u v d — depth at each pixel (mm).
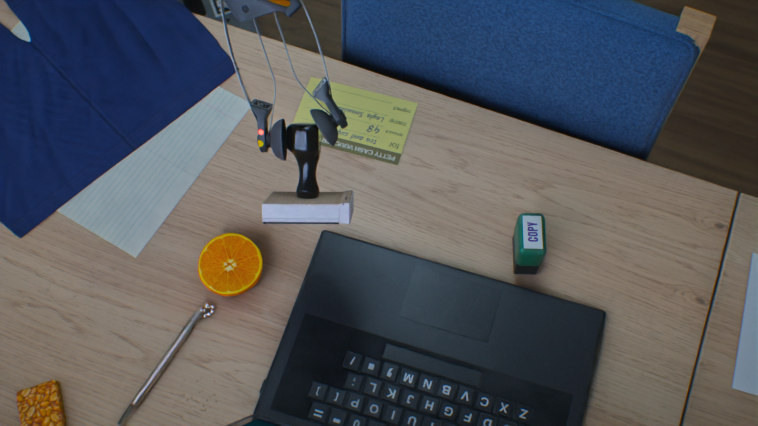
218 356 967
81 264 1016
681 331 971
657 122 1043
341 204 811
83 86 1115
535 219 953
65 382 958
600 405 938
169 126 1091
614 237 1019
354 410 923
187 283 1004
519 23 993
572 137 1077
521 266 978
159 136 1085
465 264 1008
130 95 1108
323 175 1059
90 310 992
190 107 1100
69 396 951
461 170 1059
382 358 947
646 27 936
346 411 924
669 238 1018
